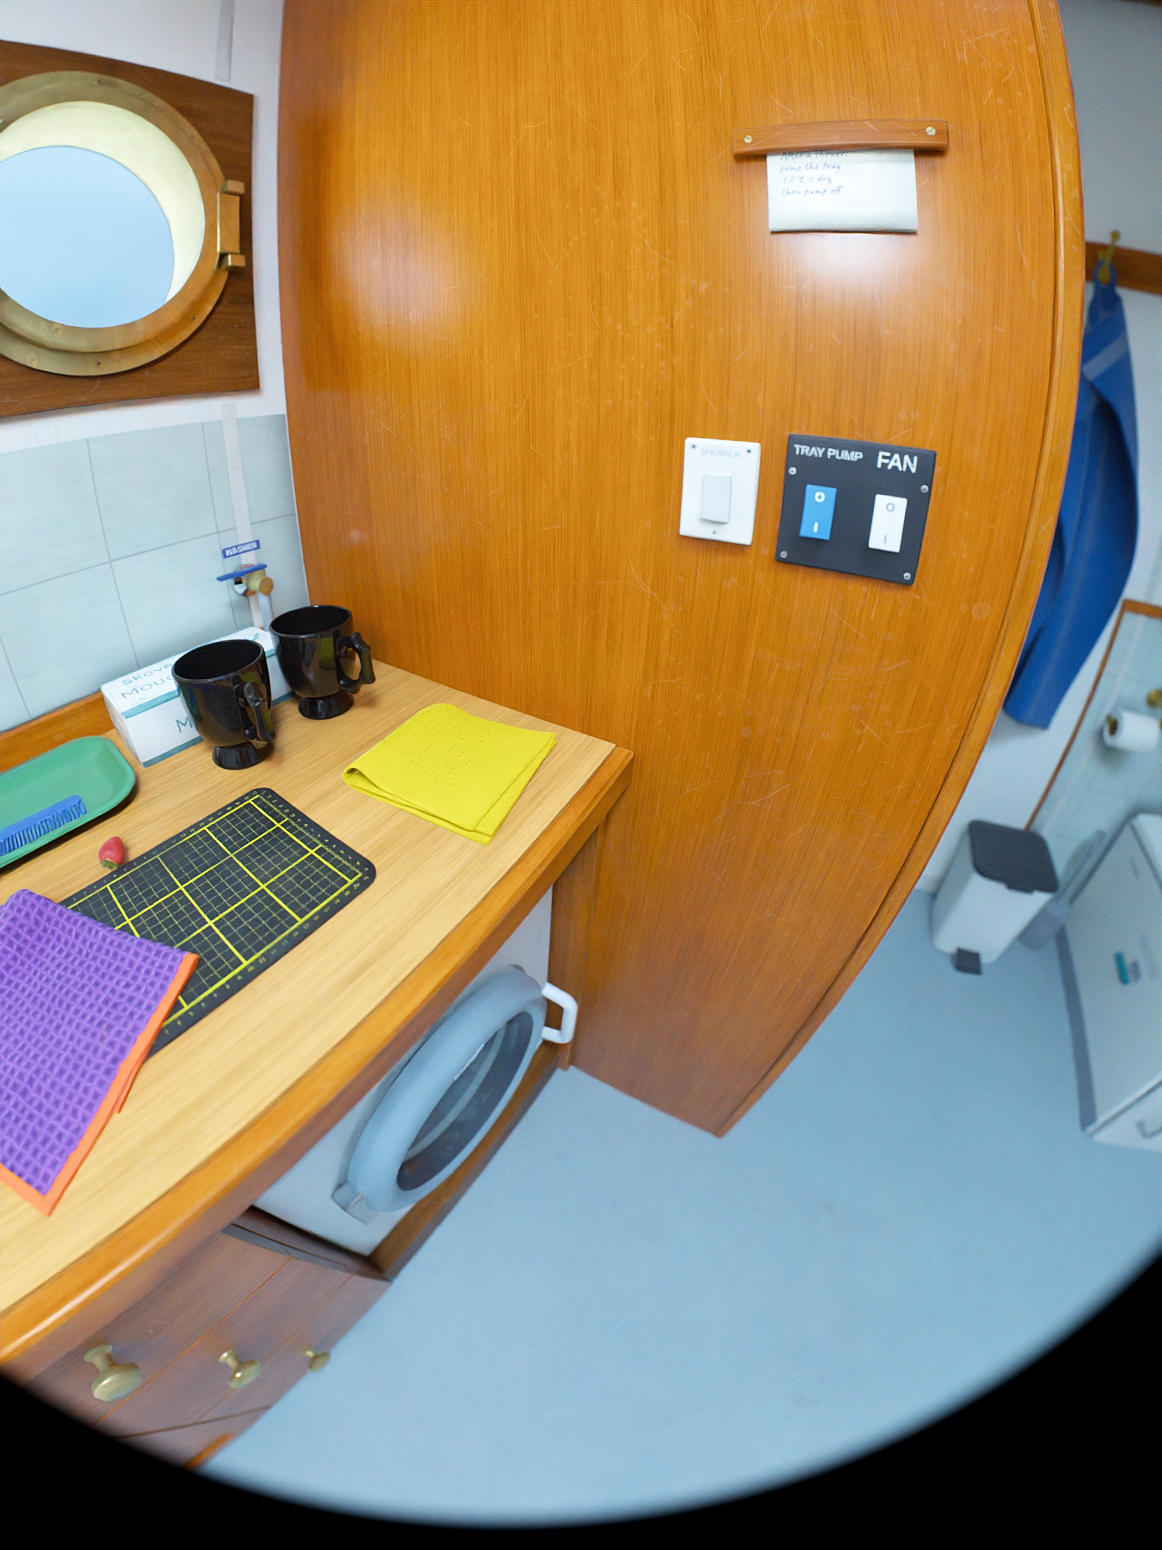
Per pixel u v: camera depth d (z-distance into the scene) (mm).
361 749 531
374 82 426
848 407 318
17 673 448
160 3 331
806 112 251
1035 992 746
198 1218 140
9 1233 96
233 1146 177
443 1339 371
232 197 490
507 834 417
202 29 387
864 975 936
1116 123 396
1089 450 656
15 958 240
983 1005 770
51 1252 97
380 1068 249
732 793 470
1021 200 196
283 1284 227
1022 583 274
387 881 368
